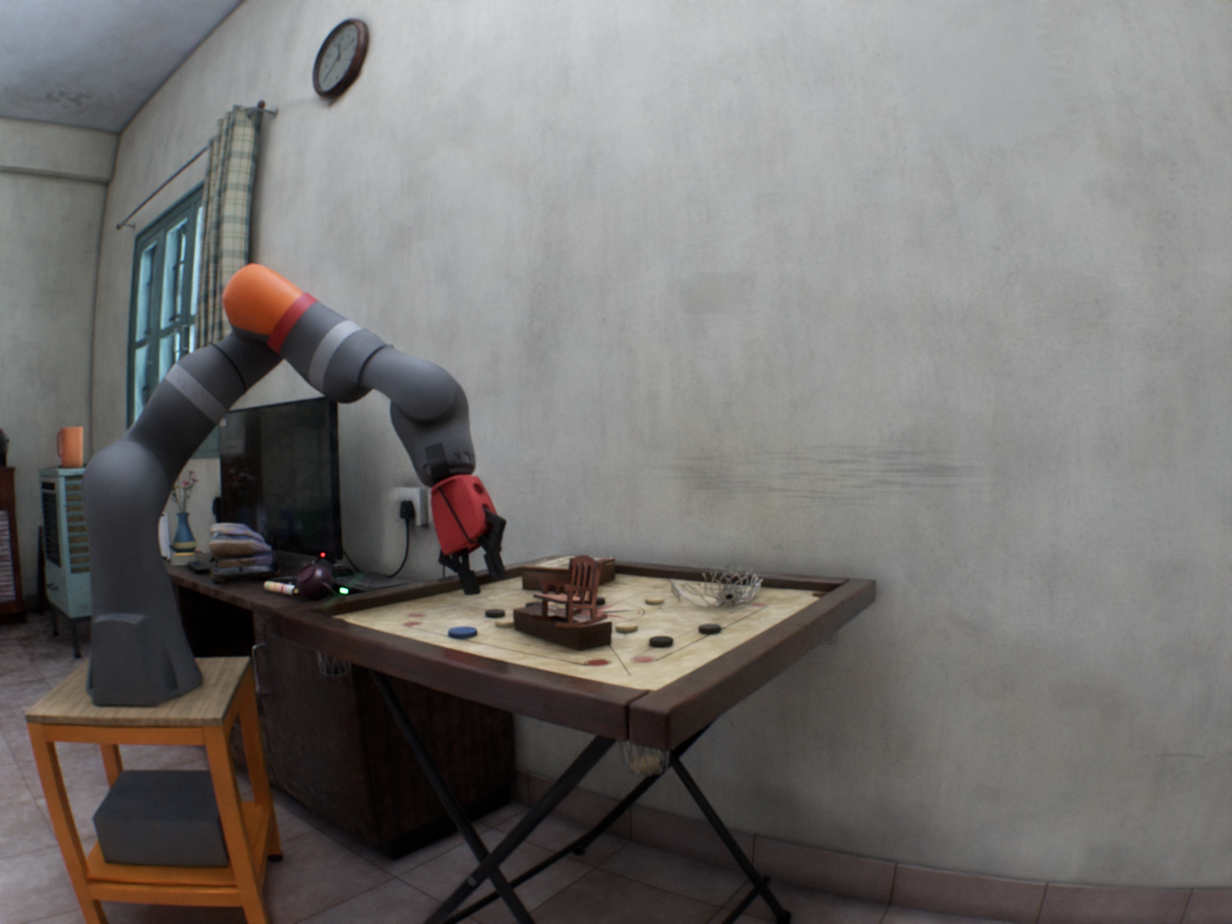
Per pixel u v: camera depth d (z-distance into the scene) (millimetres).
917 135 1142
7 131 3000
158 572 1114
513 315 1694
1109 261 971
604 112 1522
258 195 2428
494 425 1741
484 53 1731
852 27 1186
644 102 1462
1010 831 1086
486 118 1729
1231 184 819
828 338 1271
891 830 1220
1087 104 955
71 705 982
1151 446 952
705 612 1101
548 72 1609
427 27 1865
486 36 1726
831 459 1280
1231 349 856
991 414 1111
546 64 1612
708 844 1440
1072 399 1028
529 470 1684
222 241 2305
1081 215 991
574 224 1582
